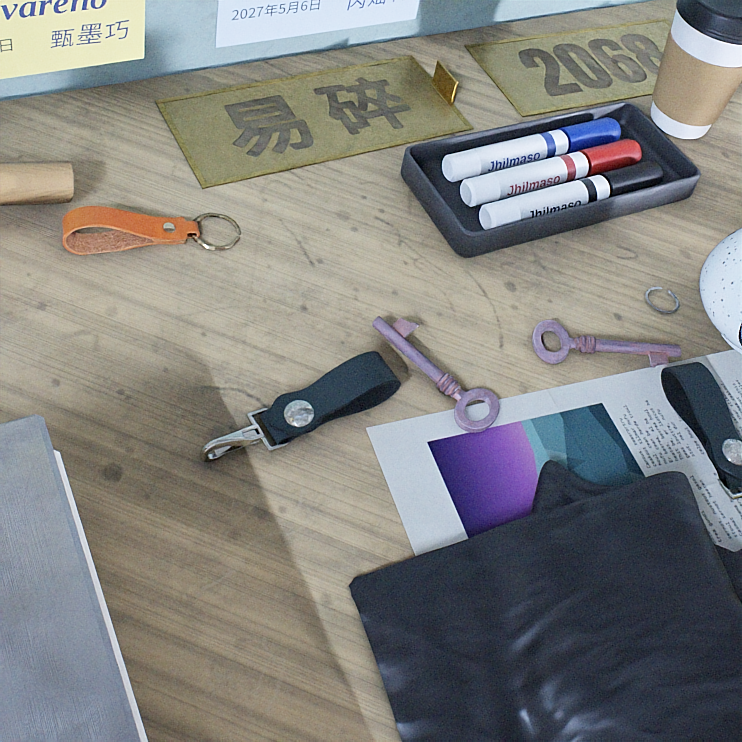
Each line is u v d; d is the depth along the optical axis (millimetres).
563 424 544
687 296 633
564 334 585
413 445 519
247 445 498
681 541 464
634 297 625
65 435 492
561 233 658
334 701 421
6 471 375
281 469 497
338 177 663
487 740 415
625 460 534
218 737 403
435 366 548
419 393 544
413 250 624
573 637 433
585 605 442
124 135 660
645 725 410
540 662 430
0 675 323
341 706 420
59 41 390
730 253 583
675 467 535
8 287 553
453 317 589
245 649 430
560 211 640
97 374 520
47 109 666
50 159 632
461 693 424
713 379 559
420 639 436
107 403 509
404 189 665
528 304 606
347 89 736
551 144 694
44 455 383
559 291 618
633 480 525
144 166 641
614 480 523
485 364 567
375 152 688
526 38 825
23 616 338
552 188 656
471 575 459
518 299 608
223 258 594
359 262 609
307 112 708
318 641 438
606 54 828
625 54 832
